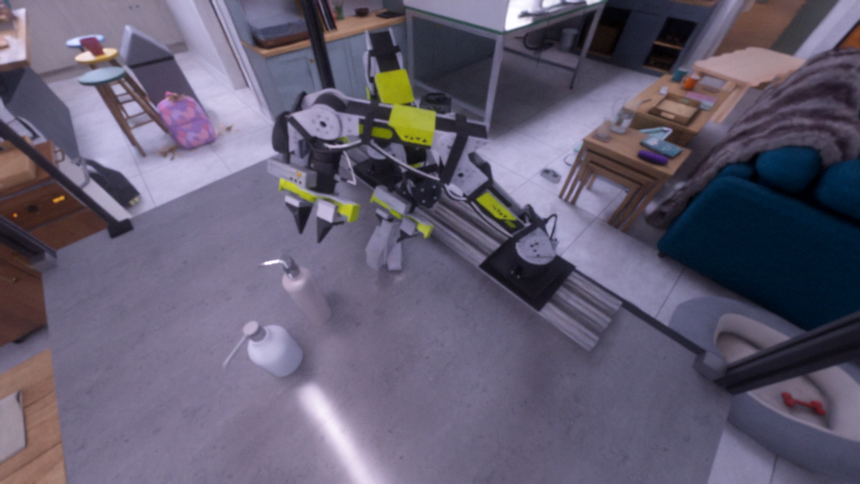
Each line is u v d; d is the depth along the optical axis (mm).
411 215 720
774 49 3978
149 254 860
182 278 804
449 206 975
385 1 3179
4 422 670
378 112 480
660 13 3462
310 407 596
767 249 1438
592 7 2851
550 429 568
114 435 566
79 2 3667
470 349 670
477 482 517
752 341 1452
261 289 779
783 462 1208
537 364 647
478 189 544
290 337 604
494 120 3101
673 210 1956
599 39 4083
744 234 1476
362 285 784
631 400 599
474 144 479
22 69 1963
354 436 563
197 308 744
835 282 1316
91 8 3756
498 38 2276
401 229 733
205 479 522
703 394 604
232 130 3020
